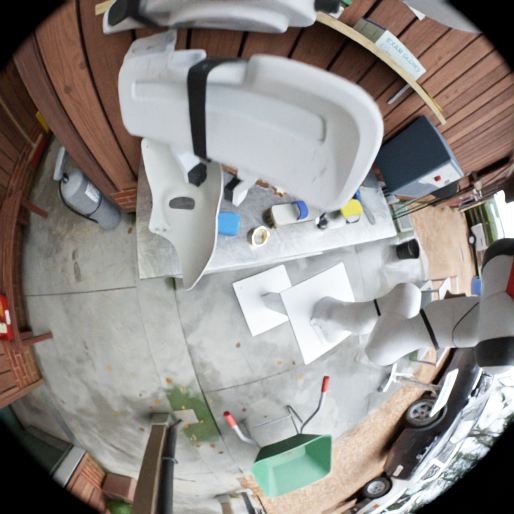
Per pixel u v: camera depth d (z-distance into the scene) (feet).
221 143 0.318
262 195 1.900
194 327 3.883
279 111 0.231
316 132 0.235
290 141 0.260
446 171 1.826
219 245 1.660
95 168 1.906
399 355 0.922
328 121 0.206
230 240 1.699
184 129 0.318
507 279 0.209
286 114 0.231
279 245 1.828
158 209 0.702
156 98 0.273
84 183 2.155
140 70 0.204
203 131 0.284
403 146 2.269
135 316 3.515
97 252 3.505
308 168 0.286
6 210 1.360
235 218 1.603
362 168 0.225
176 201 1.629
